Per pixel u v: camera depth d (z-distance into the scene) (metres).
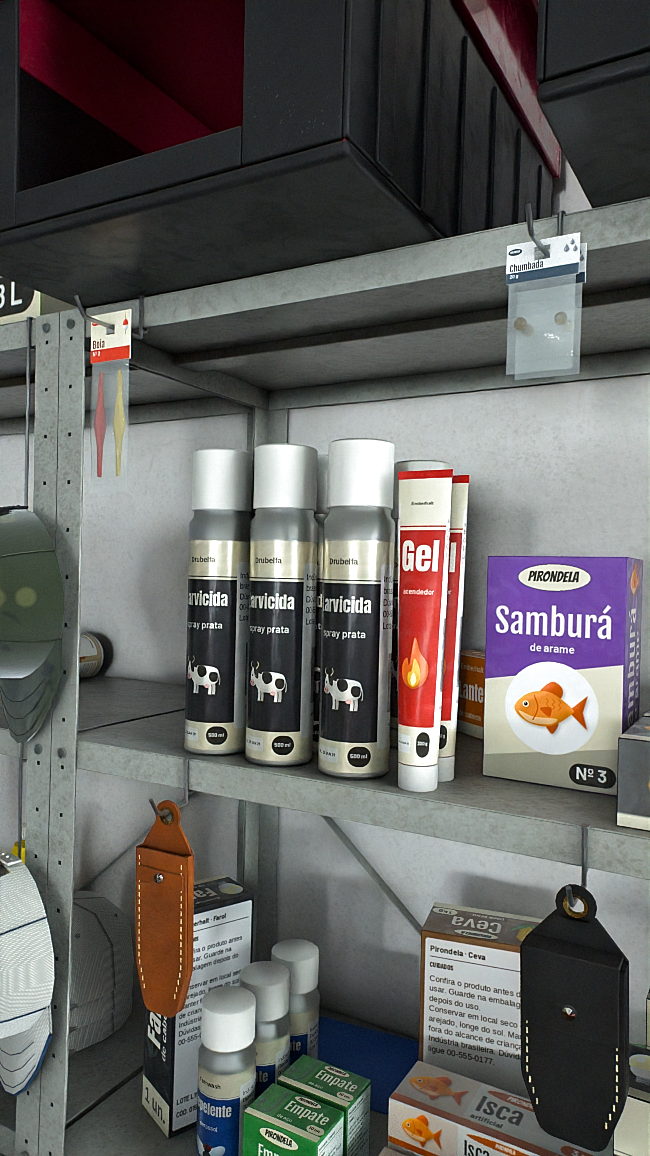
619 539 0.963
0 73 0.690
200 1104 0.790
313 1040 0.898
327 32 0.534
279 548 0.747
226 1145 0.779
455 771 0.752
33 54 0.793
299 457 0.752
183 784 0.781
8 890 0.827
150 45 0.903
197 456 0.797
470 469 1.054
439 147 0.658
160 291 0.793
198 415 1.262
